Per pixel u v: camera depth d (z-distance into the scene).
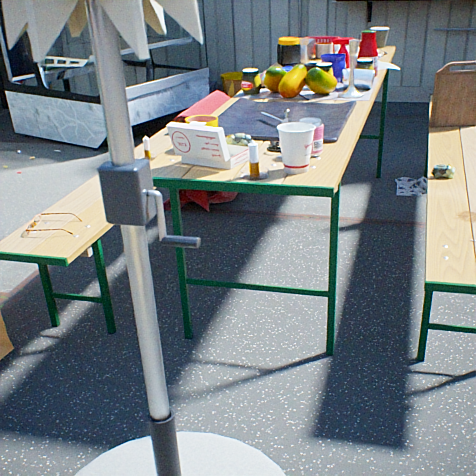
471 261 1.799
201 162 1.786
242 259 2.781
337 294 2.487
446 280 1.707
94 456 1.755
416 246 2.840
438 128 2.990
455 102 2.948
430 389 1.961
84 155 4.196
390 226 3.039
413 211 3.191
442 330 2.019
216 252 2.851
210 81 5.462
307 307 2.408
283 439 1.788
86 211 2.222
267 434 1.808
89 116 4.152
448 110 2.967
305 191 1.618
